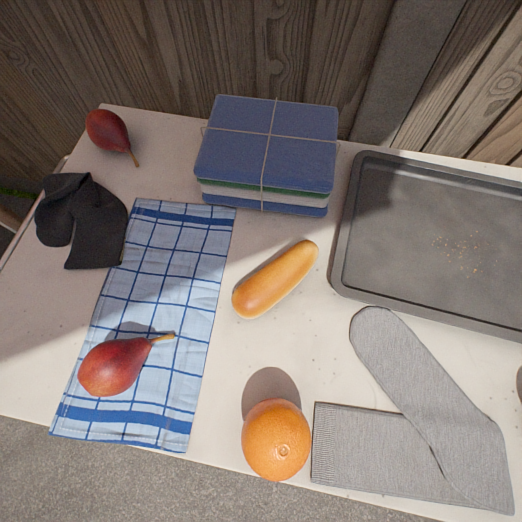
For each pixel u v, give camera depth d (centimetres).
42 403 38.1
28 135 93.0
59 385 39.0
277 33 51.6
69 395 38.2
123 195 50.9
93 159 53.9
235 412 37.9
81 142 55.4
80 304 43.3
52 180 50.3
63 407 37.6
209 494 92.6
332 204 50.5
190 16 52.3
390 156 52.0
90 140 55.7
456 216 49.3
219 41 54.6
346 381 39.5
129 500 91.8
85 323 42.2
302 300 43.8
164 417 37.3
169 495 92.4
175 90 66.3
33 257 46.1
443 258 46.3
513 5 42.6
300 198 45.7
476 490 33.9
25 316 42.5
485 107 56.6
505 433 37.3
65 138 91.1
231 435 36.9
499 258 46.4
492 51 47.5
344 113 64.2
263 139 44.3
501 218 49.3
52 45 62.4
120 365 34.1
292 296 44.1
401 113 59.8
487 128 60.9
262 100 47.6
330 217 49.5
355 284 44.5
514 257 46.5
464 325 40.4
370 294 42.0
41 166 109.0
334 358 40.6
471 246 47.2
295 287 44.6
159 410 37.7
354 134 66.9
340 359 40.6
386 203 50.2
